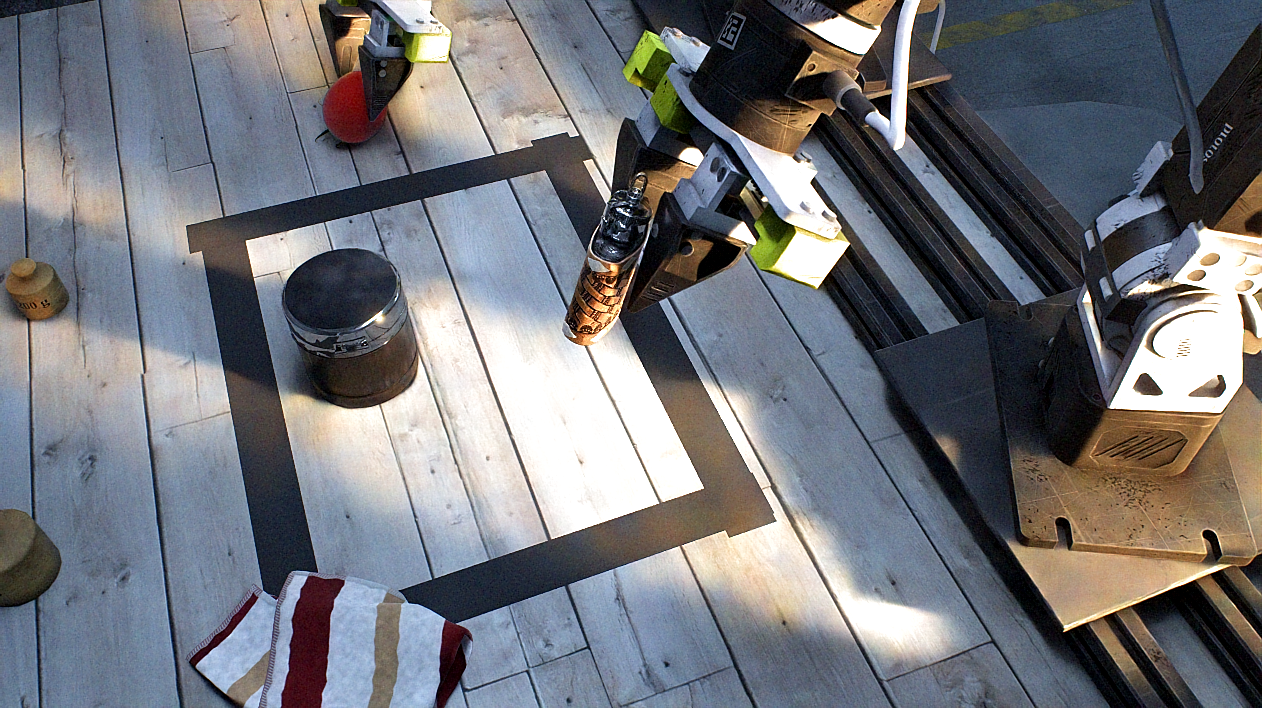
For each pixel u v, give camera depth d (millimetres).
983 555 641
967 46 2462
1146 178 540
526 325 756
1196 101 2335
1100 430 597
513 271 789
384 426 700
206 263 793
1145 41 2476
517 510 660
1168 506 610
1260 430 655
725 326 756
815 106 425
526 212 829
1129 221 544
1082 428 602
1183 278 506
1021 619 615
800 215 399
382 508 661
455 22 991
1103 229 557
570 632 609
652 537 648
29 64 949
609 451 688
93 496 666
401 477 675
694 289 778
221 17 996
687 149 489
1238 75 485
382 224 821
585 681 591
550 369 731
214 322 757
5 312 762
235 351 740
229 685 582
